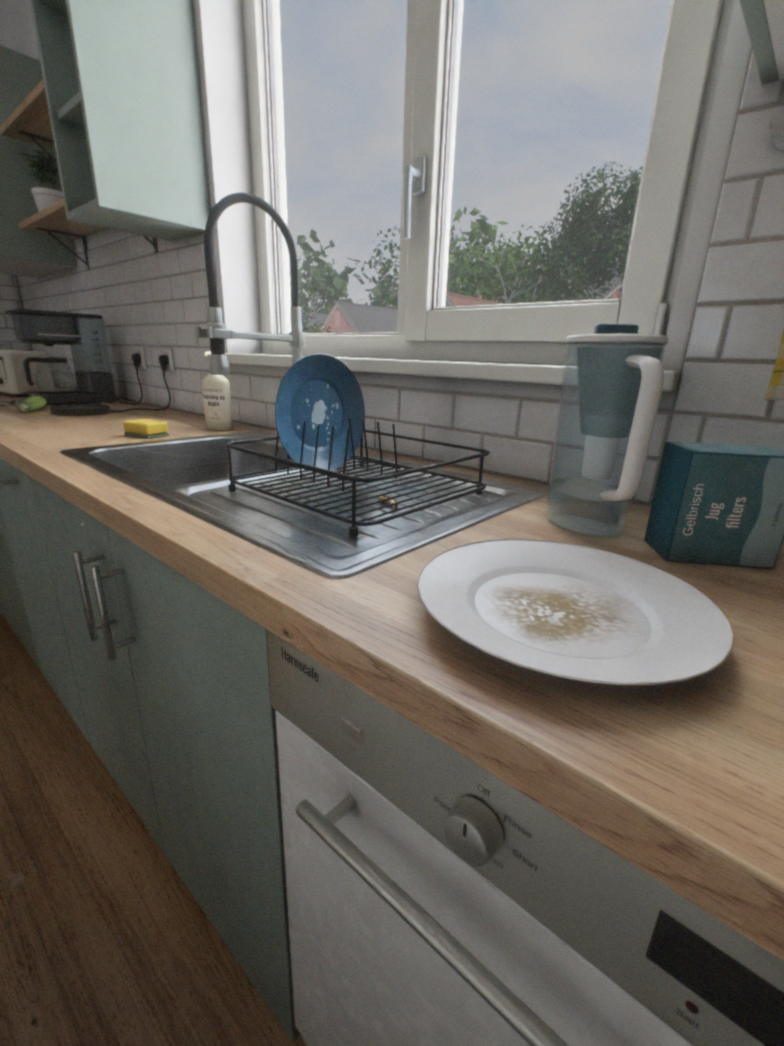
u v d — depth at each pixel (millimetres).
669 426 743
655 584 465
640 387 512
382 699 373
